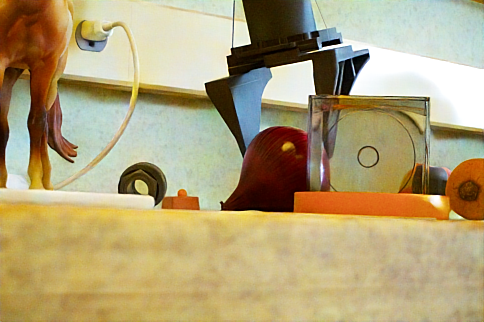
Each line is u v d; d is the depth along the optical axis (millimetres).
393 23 1194
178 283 196
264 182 749
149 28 930
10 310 173
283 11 792
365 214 459
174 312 195
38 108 485
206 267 201
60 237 180
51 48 473
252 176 754
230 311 204
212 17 976
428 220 248
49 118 606
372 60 1115
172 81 945
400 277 236
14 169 881
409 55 1154
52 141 613
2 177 582
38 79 481
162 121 983
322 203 469
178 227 197
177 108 994
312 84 1057
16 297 174
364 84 1106
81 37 882
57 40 472
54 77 548
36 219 178
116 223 188
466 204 695
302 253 217
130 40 830
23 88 889
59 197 301
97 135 936
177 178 992
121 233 188
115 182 948
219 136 1026
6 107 572
